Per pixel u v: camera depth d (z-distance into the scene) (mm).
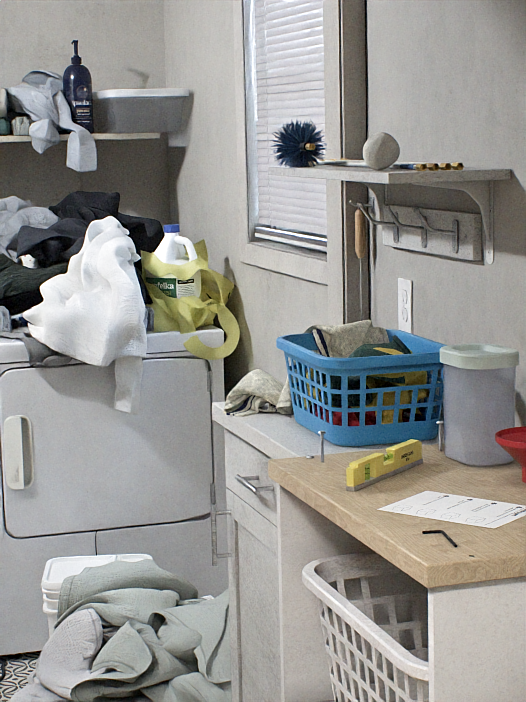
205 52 4614
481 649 2019
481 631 2015
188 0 4763
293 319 3971
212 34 4527
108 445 4279
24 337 4165
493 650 2024
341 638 2441
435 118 3021
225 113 4451
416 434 2796
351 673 2423
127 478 4309
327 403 2832
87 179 5077
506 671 2035
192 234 4911
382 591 2688
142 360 4278
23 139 4699
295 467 2549
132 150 5110
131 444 4299
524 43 2641
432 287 3091
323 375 2851
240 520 3192
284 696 2658
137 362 4197
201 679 3493
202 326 4404
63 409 4226
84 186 5076
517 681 2042
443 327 3052
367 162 2798
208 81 4604
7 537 4228
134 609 3764
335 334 3032
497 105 2756
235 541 3248
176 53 4951
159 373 4295
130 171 5117
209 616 3603
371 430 2767
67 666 3715
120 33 5045
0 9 4918
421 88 3077
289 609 2638
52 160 5033
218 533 4415
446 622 1997
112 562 4030
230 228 4482
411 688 2651
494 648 2024
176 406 4324
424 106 3069
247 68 4231
